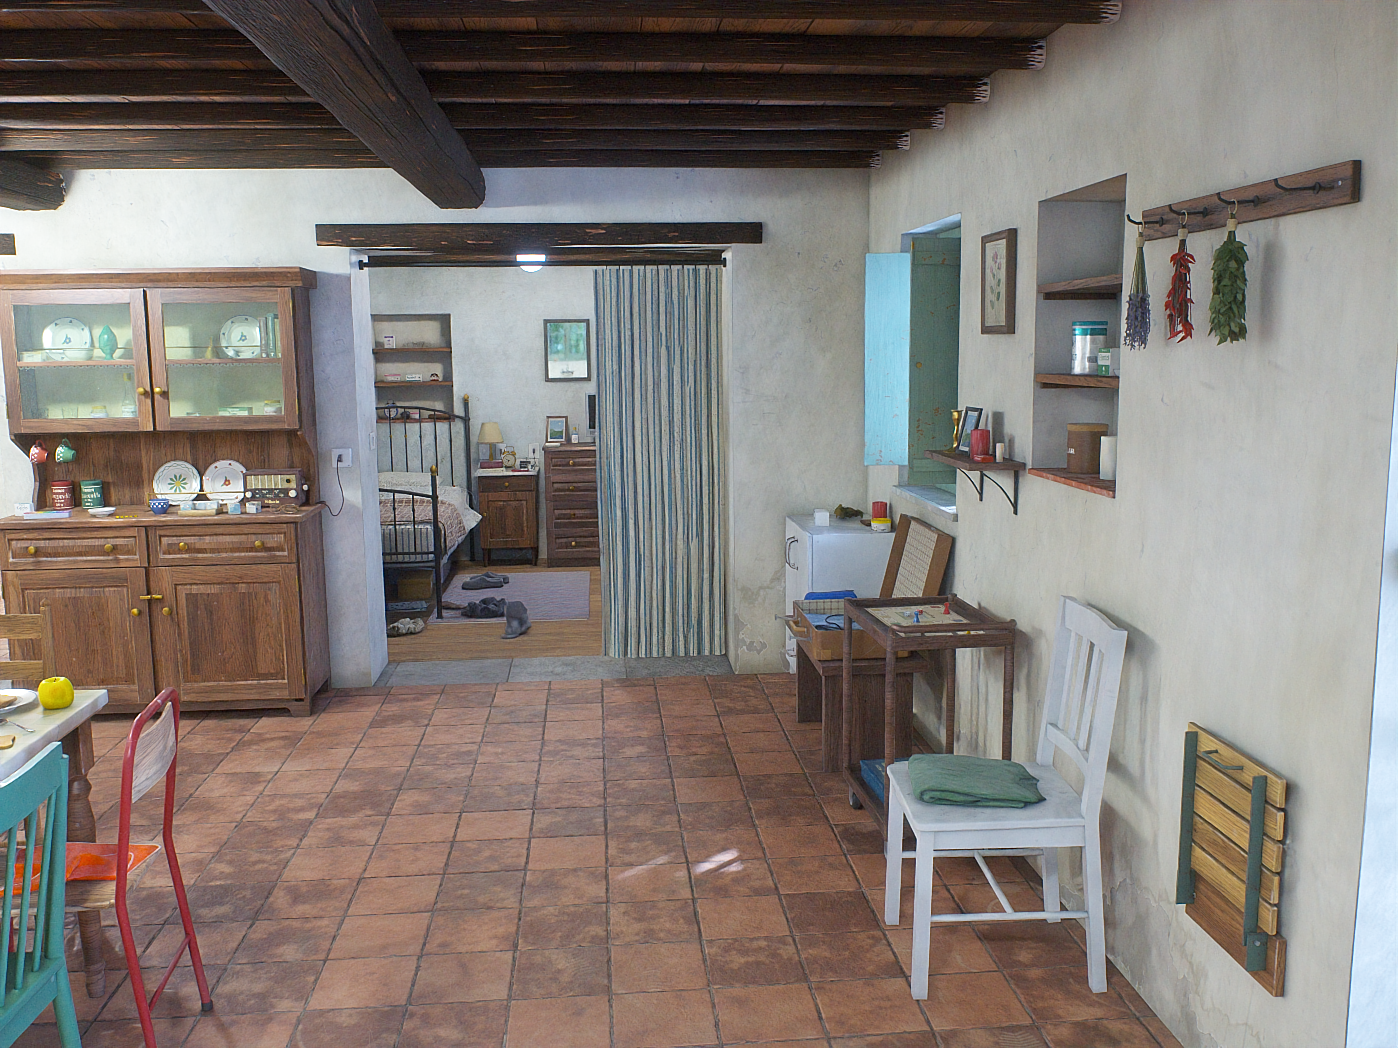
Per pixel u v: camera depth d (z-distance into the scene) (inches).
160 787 175.18
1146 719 113.84
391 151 151.39
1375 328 78.97
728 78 150.70
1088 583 126.85
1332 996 85.15
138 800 170.09
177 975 122.09
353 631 224.98
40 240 210.13
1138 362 113.76
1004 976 120.63
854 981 119.82
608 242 218.76
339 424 219.37
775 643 232.72
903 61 133.99
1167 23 106.22
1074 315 140.76
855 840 154.06
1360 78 79.60
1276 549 91.27
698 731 198.39
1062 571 133.96
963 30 131.11
